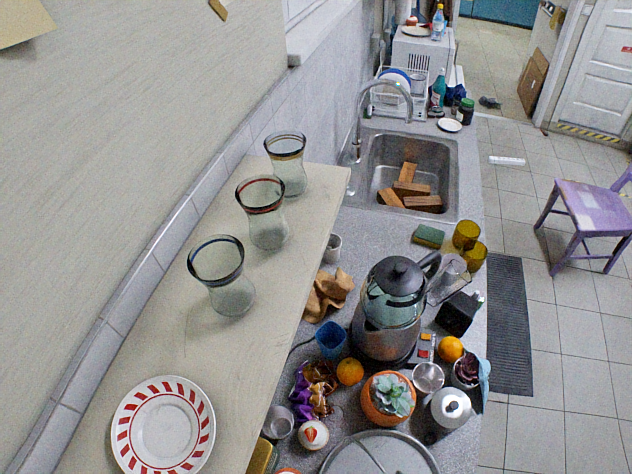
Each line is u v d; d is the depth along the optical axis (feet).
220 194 1.732
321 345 2.594
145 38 1.051
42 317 0.873
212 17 1.384
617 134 9.368
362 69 5.148
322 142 3.603
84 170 0.954
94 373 1.073
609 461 4.126
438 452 2.247
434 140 4.753
